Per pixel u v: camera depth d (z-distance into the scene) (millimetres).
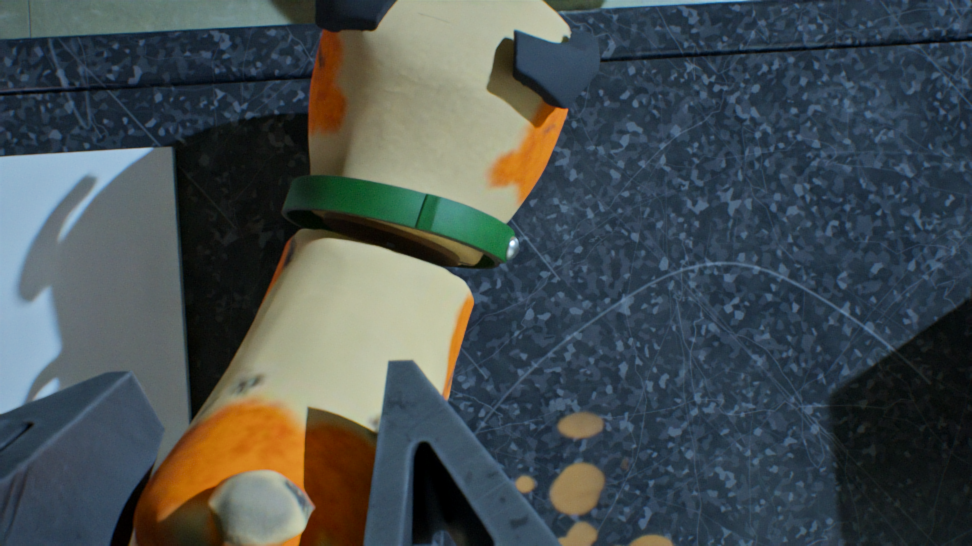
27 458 105
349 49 181
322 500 124
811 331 256
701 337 254
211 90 247
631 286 253
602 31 255
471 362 249
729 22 257
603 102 254
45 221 240
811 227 257
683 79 256
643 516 251
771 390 254
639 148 254
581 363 251
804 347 255
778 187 257
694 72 256
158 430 142
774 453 254
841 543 254
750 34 258
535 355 251
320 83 189
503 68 178
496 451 249
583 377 251
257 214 247
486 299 250
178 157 246
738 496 253
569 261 252
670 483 252
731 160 256
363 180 175
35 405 122
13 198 240
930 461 257
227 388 148
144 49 247
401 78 176
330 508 124
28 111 244
